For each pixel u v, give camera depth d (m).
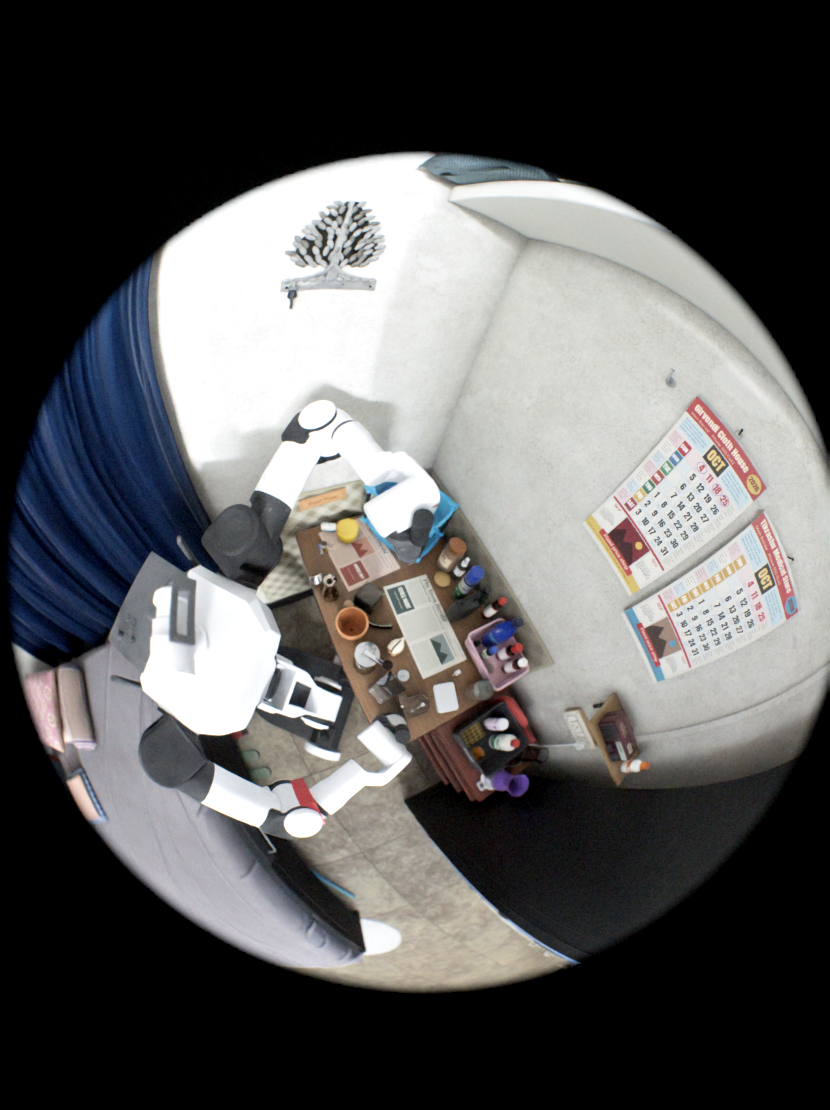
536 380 0.591
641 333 0.281
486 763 0.919
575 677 0.805
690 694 0.418
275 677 0.653
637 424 0.415
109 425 0.241
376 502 0.423
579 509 0.644
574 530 0.680
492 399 0.755
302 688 0.809
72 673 0.323
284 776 1.111
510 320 0.544
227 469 0.668
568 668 0.827
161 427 0.359
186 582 0.250
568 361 0.482
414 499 0.432
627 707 0.619
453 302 0.509
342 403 0.706
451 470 1.077
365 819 1.102
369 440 0.464
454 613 0.998
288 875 0.550
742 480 0.228
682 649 0.430
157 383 0.275
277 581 1.354
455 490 1.100
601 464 0.540
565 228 0.142
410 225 0.236
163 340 0.217
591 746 0.739
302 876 0.634
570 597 0.757
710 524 0.328
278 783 0.389
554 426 0.614
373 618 0.983
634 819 0.323
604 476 0.545
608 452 0.511
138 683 0.245
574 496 0.645
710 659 0.356
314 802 0.352
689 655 0.412
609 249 0.139
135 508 0.466
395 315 0.502
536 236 0.249
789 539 0.144
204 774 0.245
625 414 0.429
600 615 0.671
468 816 0.805
